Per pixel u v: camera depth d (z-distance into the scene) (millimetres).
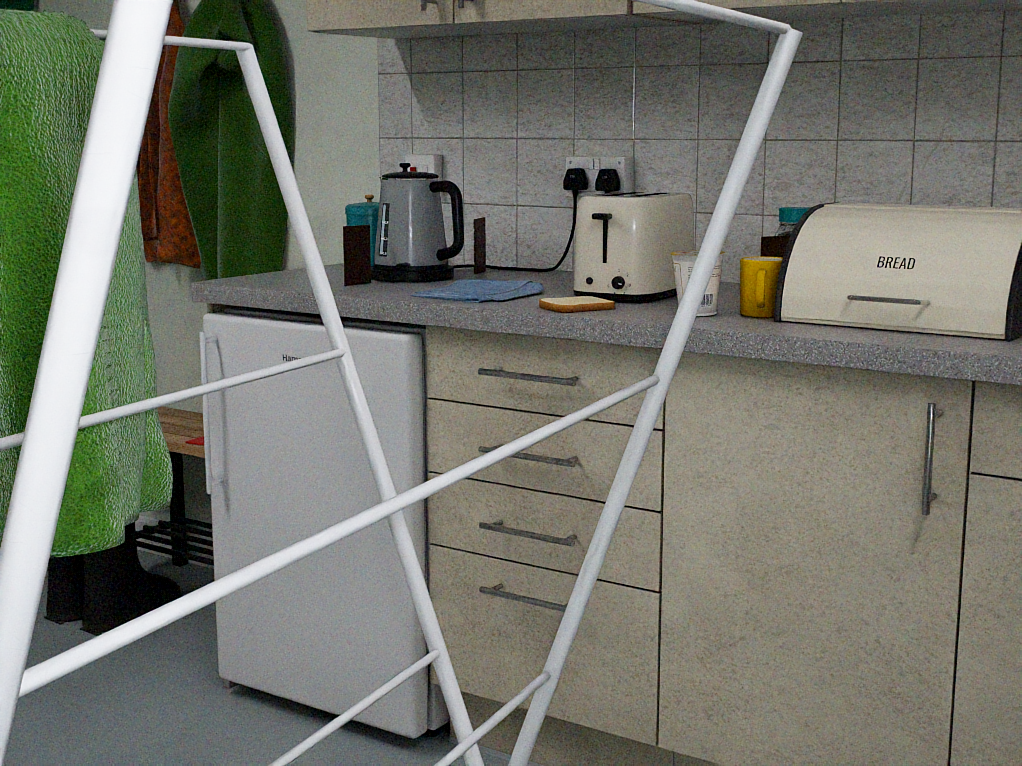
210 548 3806
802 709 2207
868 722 2145
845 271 2167
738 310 2365
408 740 2746
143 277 961
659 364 935
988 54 2438
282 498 2752
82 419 801
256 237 3448
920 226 2158
